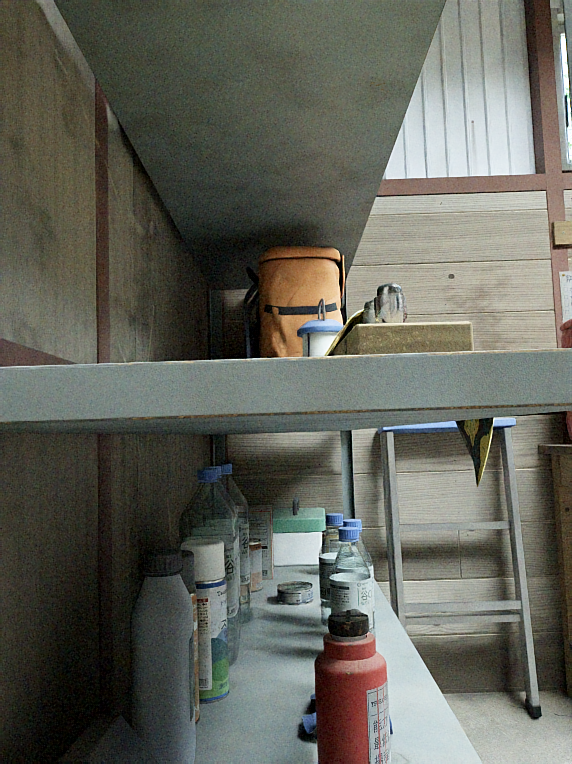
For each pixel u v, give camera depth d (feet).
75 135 2.879
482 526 6.822
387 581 7.152
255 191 4.321
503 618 6.629
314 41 2.696
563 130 7.560
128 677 3.470
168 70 2.872
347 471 6.993
